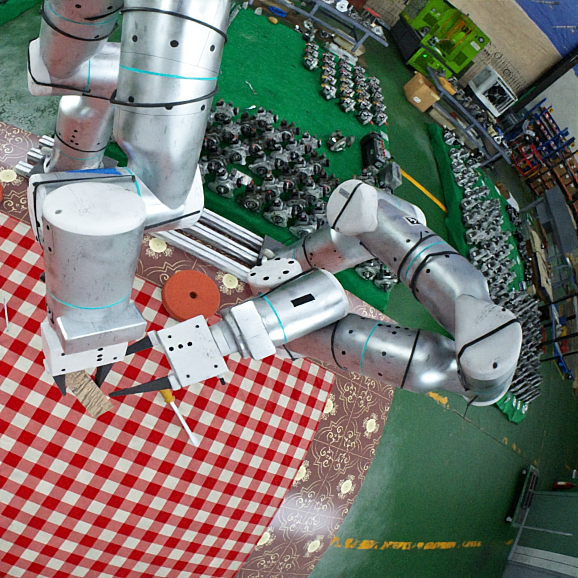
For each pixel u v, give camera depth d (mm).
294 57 2636
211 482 714
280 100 2283
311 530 665
